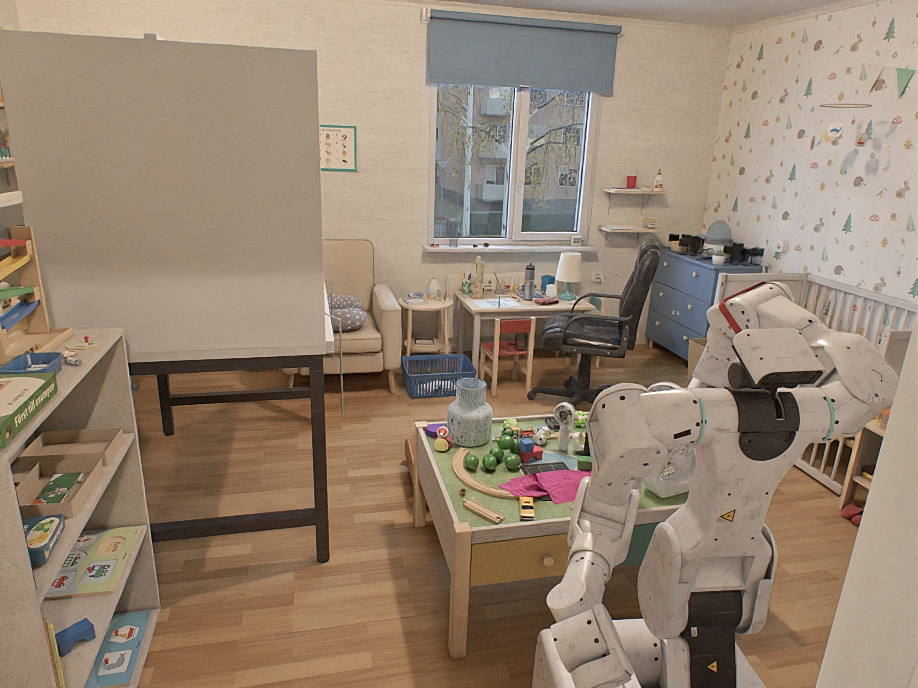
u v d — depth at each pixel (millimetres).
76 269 1907
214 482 2980
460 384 2489
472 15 4106
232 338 2084
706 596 1260
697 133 4863
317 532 2402
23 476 1634
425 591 2318
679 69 4674
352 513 2780
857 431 1200
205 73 1830
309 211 2019
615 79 4586
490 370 4155
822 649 2115
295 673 1942
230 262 2009
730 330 1376
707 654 1266
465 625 1989
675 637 1265
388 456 3288
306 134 1947
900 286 3411
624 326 3524
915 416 231
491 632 2136
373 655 2022
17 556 1152
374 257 4576
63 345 1647
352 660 1999
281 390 3506
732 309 1342
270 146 1932
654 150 4824
